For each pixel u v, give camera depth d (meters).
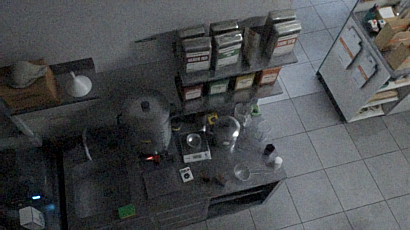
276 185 2.277
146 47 1.641
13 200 1.800
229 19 1.542
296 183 3.007
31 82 1.405
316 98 3.452
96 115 2.058
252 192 2.499
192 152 2.184
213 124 2.180
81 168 2.227
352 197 2.956
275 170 2.165
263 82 1.917
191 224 2.815
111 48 1.586
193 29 1.507
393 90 3.031
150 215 2.090
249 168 2.168
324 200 2.937
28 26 1.357
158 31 1.569
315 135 3.245
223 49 1.501
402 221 2.865
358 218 2.869
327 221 2.851
